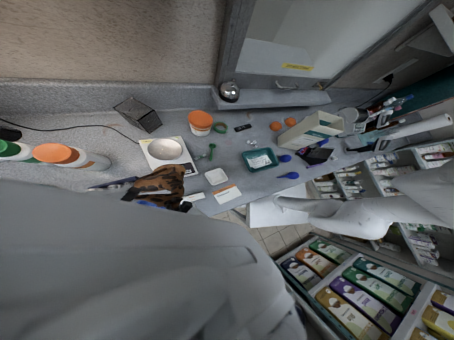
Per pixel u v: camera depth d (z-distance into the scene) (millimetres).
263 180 471
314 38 955
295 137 431
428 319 616
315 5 877
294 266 1146
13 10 162
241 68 416
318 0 854
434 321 604
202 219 91
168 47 248
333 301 794
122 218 51
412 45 402
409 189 177
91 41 210
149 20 204
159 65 277
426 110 838
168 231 58
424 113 849
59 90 260
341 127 386
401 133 827
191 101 398
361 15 366
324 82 486
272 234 1413
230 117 480
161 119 395
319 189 1584
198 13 212
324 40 911
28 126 294
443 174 131
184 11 205
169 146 336
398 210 228
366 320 679
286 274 1063
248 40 455
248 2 199
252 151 453
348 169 1199
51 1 163
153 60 264
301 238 1523
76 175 304
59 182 292
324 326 682
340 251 1183
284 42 1153
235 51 271
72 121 322
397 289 791
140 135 367
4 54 198
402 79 693
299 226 1548
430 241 937
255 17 1012
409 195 184
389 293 768
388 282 828
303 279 1006
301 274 1049
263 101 419
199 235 68
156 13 199
